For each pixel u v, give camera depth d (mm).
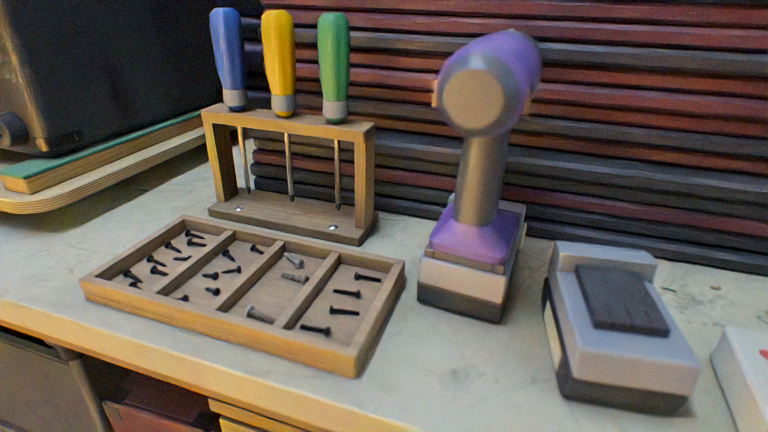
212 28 420
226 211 496
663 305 304
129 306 356
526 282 408
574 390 281
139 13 539
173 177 606
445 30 430
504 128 260
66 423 700
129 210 518
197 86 656
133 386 576
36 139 462
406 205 513
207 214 513
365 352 318
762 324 363
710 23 364
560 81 420
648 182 416
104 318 354
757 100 375
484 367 316
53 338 481
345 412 287
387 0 436
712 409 288
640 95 398
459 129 261
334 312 354
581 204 453
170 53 596
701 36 367
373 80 471
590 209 452
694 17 364
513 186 471
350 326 340
